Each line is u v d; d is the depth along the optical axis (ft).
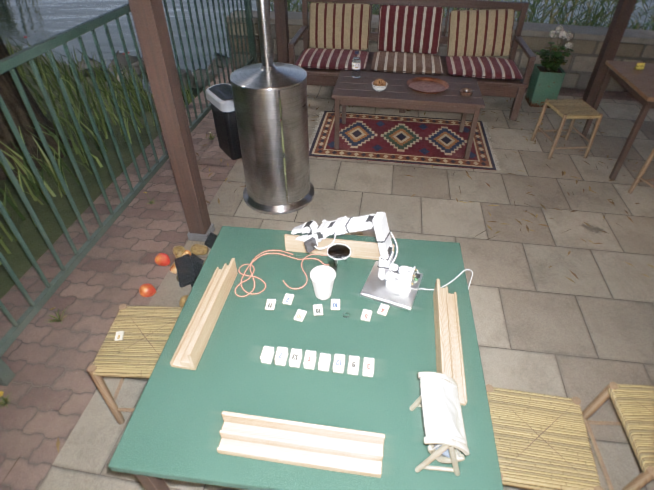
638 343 6.533
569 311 7.033
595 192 9.735
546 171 10.438
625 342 6.550
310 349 3.965
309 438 3.217
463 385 3.611
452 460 2.943
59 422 5.540
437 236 8.509
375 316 4.266
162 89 6.423
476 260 7.978
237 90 7.623
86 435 5.415
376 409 3.515
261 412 3.490
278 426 3.226
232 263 4.512
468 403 3.554
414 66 12.363
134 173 10.294
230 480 3.085
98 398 5.813
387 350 3.959
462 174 10.299
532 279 7.601
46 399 5.787
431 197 9.547
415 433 3.360
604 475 4.653
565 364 6.255
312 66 12.579
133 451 3.234
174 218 8.929
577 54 14.028
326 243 4.841
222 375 3.750
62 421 5.551
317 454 3.195
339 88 10.504
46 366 6.187
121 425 5.526
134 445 3.270
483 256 8.063
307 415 3.473
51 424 5.516
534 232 8.618
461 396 3.560
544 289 7.415
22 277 7.584
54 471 5.065
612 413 5.661
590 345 6.511
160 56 6.092
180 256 7.711
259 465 3.168
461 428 2.976
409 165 10.606
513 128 12.245
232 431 3.253
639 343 6.533
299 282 4.621
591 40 13.677
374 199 9.477
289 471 3.137
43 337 6.584
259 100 7.524
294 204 9.104
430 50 13.126
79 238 8.424
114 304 7.117
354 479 3.096
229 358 3.885
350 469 3.088
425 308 4.347
